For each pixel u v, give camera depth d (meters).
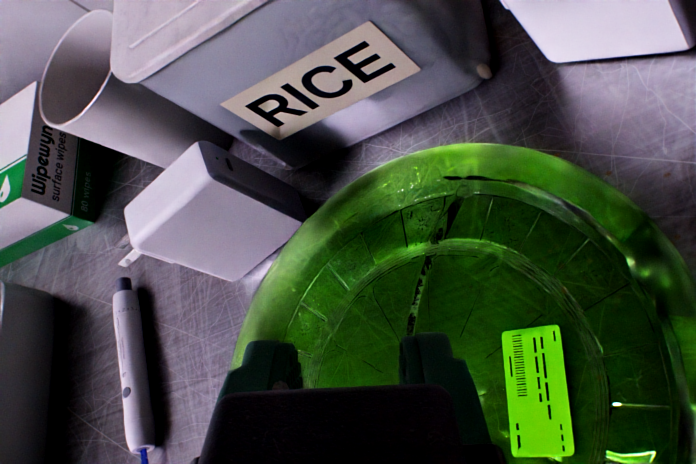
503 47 0.356
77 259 0.533
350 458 0.080
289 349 0.157
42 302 0.514
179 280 0.454
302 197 0.410
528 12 0.296
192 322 0.434
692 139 0.286
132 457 0.429
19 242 0.555
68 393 0.488
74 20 0.533
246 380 0.144
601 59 0.322
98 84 0.456
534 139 0.330
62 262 0.544
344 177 0.395
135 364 0.434
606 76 0.317
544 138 0.327
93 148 0.554
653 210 0.287
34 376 0.487
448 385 0.138
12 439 0.459
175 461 0.406
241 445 0.083
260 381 0.143
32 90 0.528
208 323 0.425
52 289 0.540
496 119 0.346
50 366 0.500
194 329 0.431
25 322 0.497
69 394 0.487
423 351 0.150
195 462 0.121
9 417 0.462
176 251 0.376
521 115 0.338
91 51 0.444
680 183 0.284
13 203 0.495
